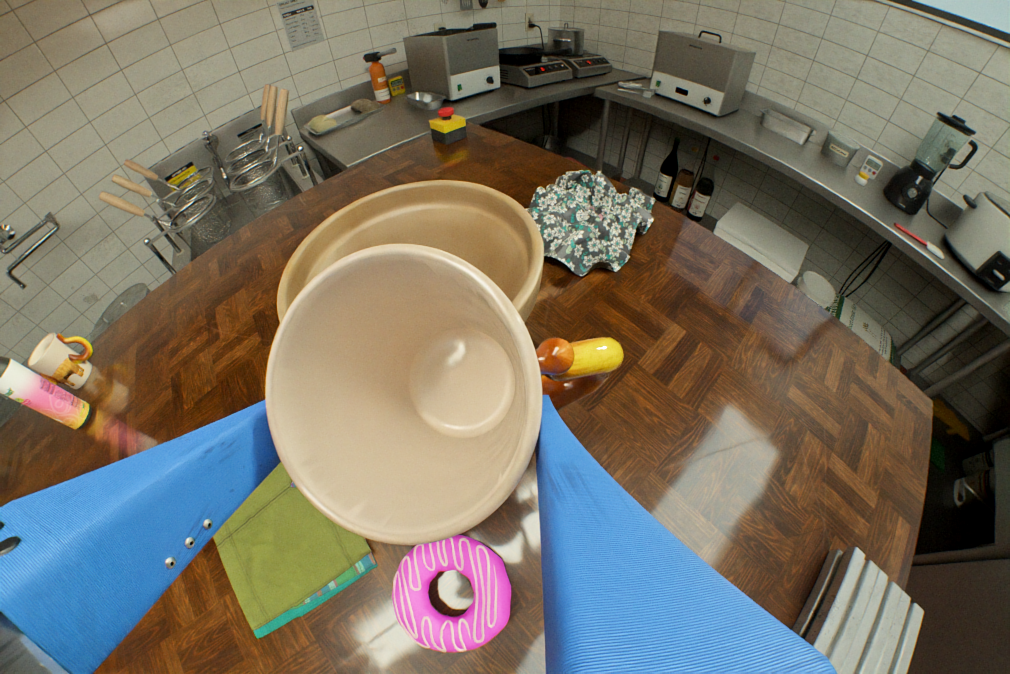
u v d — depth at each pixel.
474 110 1.088
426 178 0.658
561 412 0.347
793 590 0.210
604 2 1.346
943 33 0.416
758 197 1.428
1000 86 0.359
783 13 0.798
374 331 0.129
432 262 0.084
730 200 1.575
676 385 0.356
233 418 0.075
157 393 0.378
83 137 0.597
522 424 0.083
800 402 0.325
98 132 0.629
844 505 0.245
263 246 0.568
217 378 0.391
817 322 0.394
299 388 0.095
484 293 0.081
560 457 0.065
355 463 0.105
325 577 0.248
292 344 0.090
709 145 1.484
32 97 0.413
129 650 0.173
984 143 0.472
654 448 0.316
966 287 0.504
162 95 0.730
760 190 1.397
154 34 0.586
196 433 0.065
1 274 0.545
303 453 0.088
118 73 0.576
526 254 0.349
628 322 0.412
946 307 0.816
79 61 0.465
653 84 1.182
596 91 1.276
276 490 0.297
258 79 0.950
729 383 0.351
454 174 0.660
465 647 0.199
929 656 0.279
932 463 0.760
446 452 0.147
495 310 0.086
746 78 1.015
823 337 0.377
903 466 0.251
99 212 0.767
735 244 1.305
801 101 0.978
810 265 1.367
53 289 0.731
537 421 0.076
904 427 0.279
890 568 0.192
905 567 0.187
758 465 0.291
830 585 0.192
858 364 0.345
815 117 0.970
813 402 0.323
